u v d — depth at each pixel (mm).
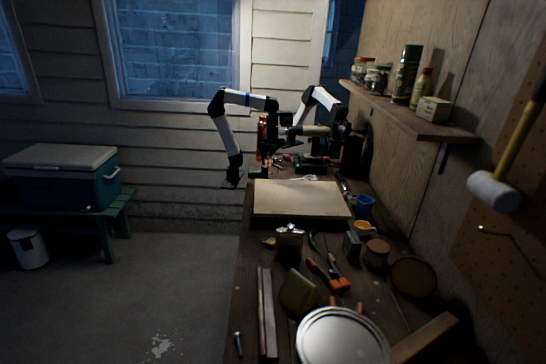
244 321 790
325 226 1202
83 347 1603
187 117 2090
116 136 2146
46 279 2003
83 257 2207
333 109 1562
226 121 1353
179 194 2373
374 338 559
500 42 731
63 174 1820
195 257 2280
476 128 799
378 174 1466
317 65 1934
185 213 2455
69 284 1976
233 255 2326
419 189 1077
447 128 834
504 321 651
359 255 1054
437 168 954
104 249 2101
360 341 552
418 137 772
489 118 754
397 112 976
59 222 2484
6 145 2170
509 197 592
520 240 620
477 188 646
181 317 1803
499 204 599
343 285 889
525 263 606
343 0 3830
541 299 570
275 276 942
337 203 1243
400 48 1277
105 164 1943
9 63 3971
